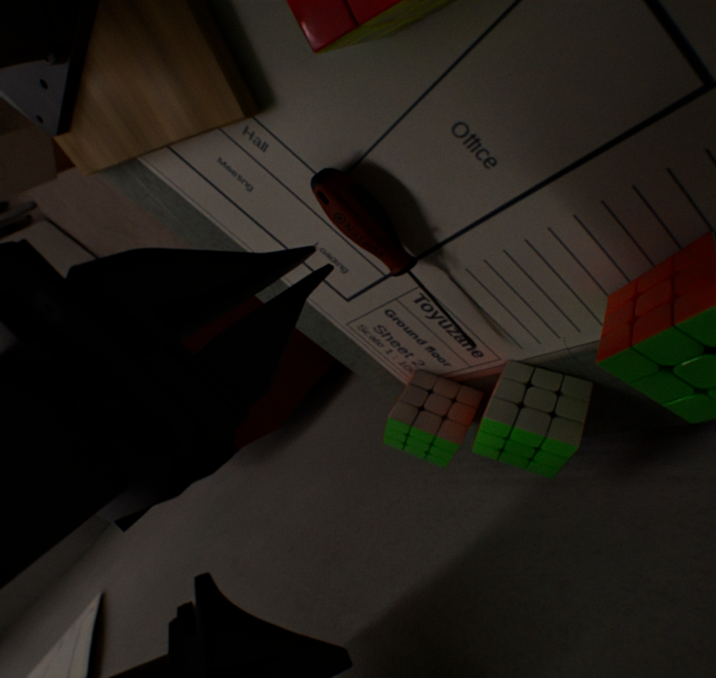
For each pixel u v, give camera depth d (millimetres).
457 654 243
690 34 116
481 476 371
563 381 251
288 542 540
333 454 687
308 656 222
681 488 227
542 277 210
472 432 365
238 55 190
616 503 251
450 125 172
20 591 2159
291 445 917
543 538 270
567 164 163
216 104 201
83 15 185
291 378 1036
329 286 298
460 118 168
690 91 126
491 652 229
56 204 2276
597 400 260
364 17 107
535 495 306
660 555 207
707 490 215
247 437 922
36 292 85
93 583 1308
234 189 265
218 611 256
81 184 1978
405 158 194
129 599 854
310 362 1082
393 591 329
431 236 223
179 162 268
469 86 156
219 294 127
